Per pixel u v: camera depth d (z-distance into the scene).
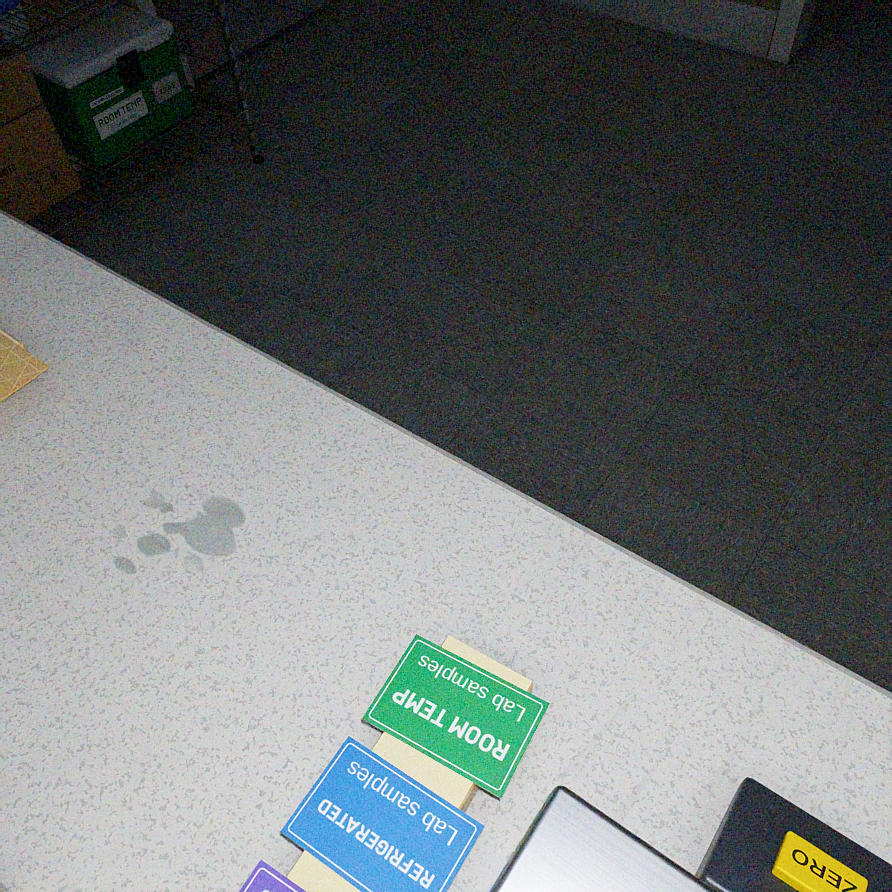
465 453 1.676
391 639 0.447
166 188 2.301
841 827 0.380
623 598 0.457
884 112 2.399
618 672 0.430
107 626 0.458
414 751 0.391
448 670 0.414
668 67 2.608
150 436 0.544
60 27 2.060
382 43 2.781
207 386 0.570
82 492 0.517
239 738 0.416
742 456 1.644
